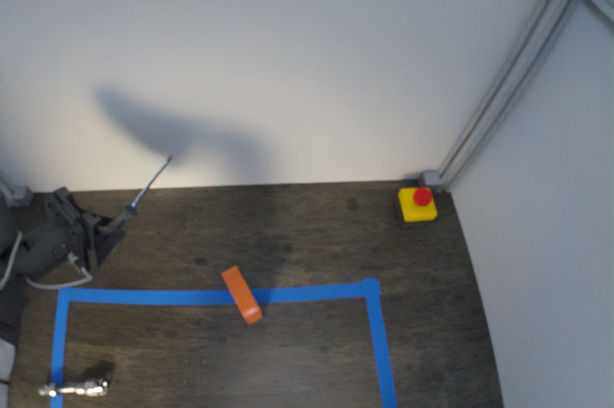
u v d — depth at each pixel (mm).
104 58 427
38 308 552
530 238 507
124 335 555
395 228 724
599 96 346
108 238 437
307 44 457
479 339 601
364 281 656
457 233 728
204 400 513
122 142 588
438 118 614
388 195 767
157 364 536
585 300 374
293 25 428
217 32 424
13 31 347
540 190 482
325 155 686
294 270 658
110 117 529
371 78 521
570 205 416
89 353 526
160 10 382
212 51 450
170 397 508
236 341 576
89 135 558
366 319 616
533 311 486
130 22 388
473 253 687
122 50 423
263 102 547
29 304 552
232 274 567
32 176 637
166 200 715
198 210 709
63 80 444
